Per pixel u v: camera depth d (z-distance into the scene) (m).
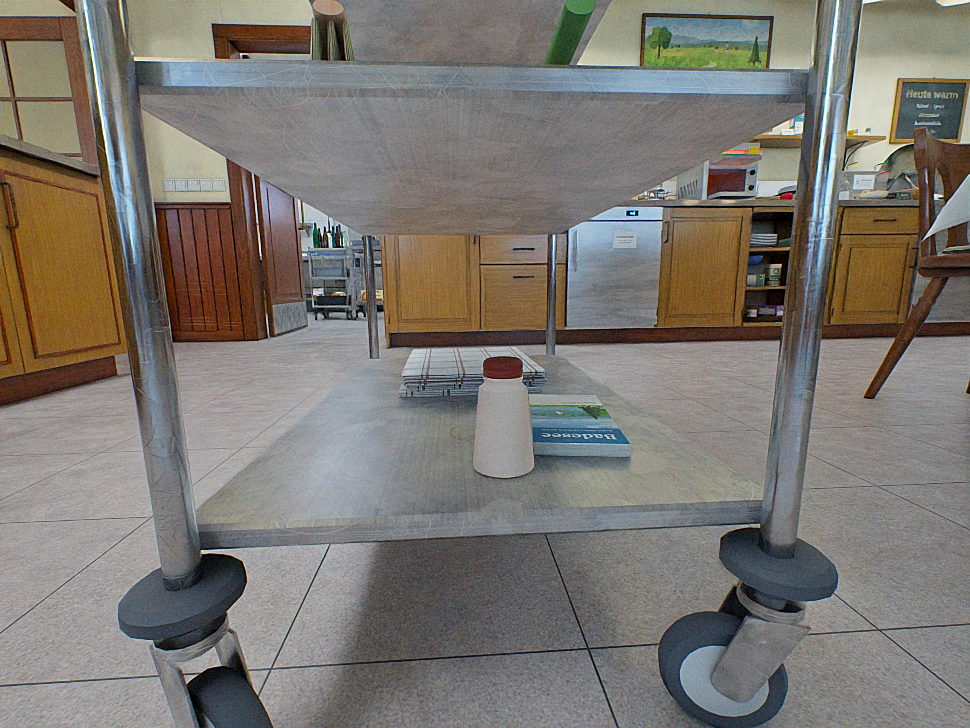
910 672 0.435
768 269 3.023
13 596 0.560
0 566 0.622
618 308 2.816
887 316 2.969
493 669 0.445
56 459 1.017
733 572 0.348
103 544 0.673
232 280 3.235
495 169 0.478
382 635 0.490
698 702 0.381
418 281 2.732
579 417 0.549
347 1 0.699
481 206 0.698
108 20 0.254
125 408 1.451
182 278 3.210
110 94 0.259
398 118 0.330
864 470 0.902
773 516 0.341
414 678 0.435
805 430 0.324
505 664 0.450
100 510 0.777
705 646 0.371
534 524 0.351
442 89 0.292
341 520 0.343
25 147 1.529
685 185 3.093
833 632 0.486
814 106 0.293
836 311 2.939
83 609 0.536
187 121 0.331
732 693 0.363
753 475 0.885
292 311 3.955
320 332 3.887
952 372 1.854
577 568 0.602
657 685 0.424
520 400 0.410
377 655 0.463
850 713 0.394
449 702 0.410
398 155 0.423
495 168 0.474
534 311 2.807
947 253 1.257
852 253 2.878
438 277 2.736
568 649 0.468
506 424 0.406
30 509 0.784
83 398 1.594
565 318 2.837
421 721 0.392
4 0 2.859
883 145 3.383
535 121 0.340
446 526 0.347
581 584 0.569
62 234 1.685
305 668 0.448
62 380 1.748
